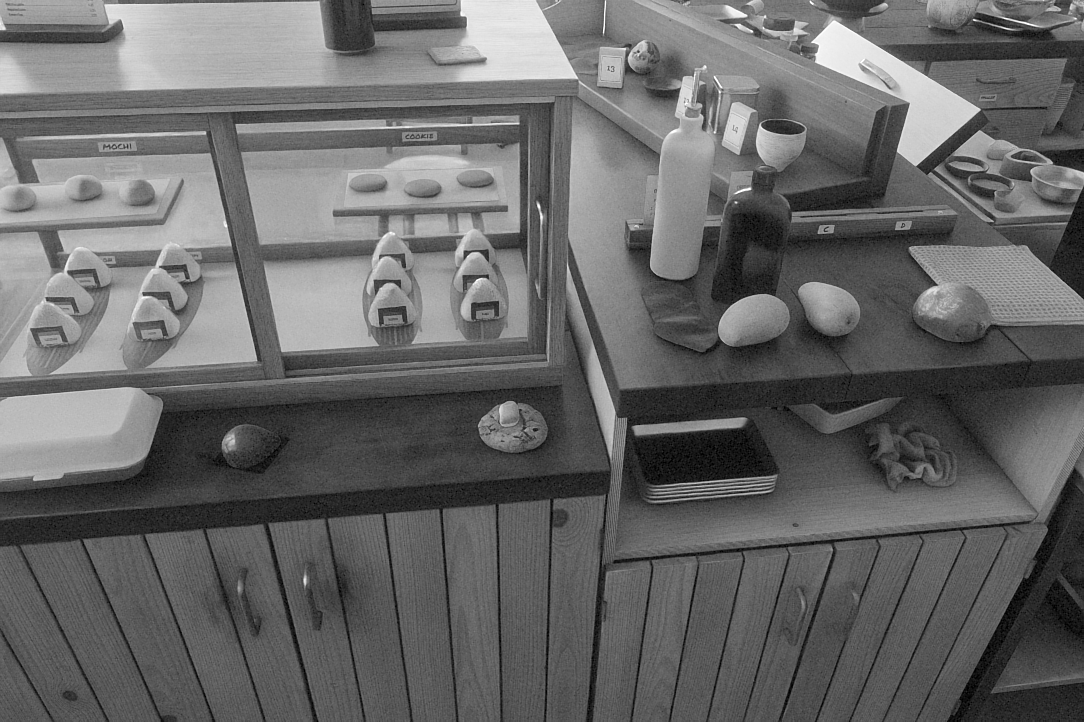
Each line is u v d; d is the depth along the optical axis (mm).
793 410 1584
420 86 1017
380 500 1142
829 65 2208
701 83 1728
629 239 1389
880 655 1538
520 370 1292
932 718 1700
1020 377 1169
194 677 1313
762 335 1142
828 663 1531
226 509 1115
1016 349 1174
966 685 1694
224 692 1345
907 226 1444
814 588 1393
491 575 1267
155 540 1134
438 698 1433
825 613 1439
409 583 1253
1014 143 2706
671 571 1318
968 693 1689
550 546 1254
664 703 1536
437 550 1219
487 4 1344
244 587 1168
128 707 1335
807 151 1659
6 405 1137
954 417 1589
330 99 1011
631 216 1500
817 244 1423
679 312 1235
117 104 982
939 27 2580
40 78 1006
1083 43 2534
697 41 1938
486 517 1193
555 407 1276
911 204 1559
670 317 1221
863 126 1525
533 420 1222
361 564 1215
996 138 2686
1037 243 1893
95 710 1328
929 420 1580
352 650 1329
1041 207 1887
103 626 1219
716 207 1536
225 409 1260
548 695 1471
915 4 2877
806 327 1212
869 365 1138
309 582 1177
